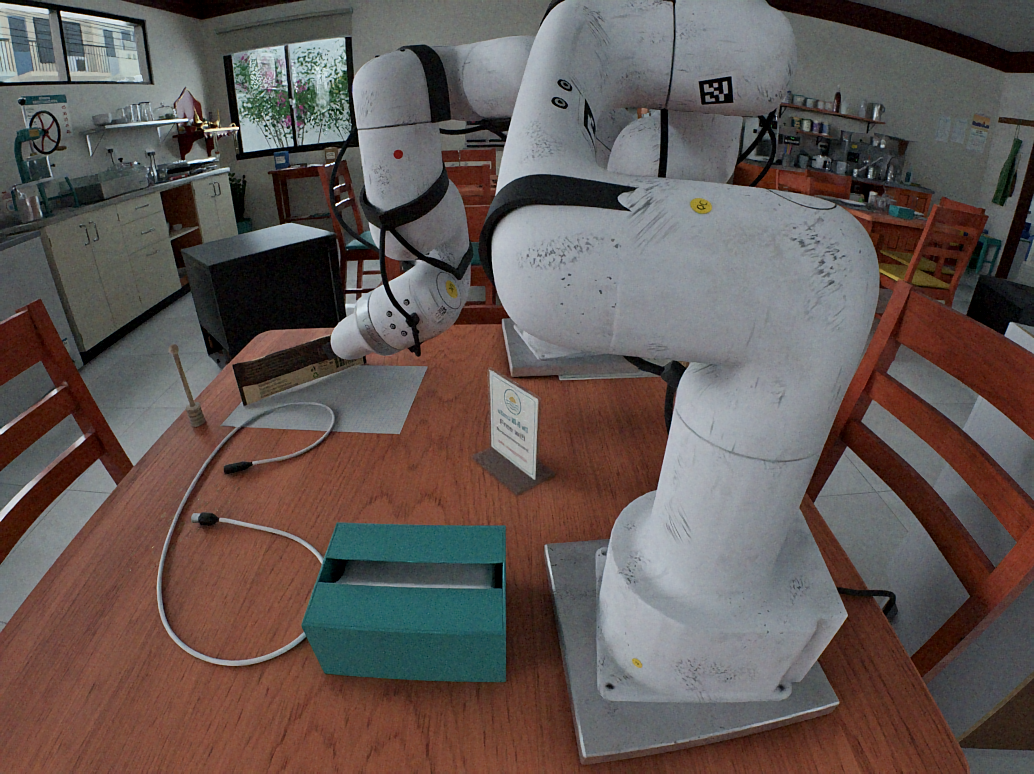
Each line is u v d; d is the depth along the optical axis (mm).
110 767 232
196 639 325
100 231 2476
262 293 2055
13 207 2193
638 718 268
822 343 176
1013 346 447
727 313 179
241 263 1935
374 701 296
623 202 180
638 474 499
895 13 3642
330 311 2340
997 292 2311
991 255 4552
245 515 445
